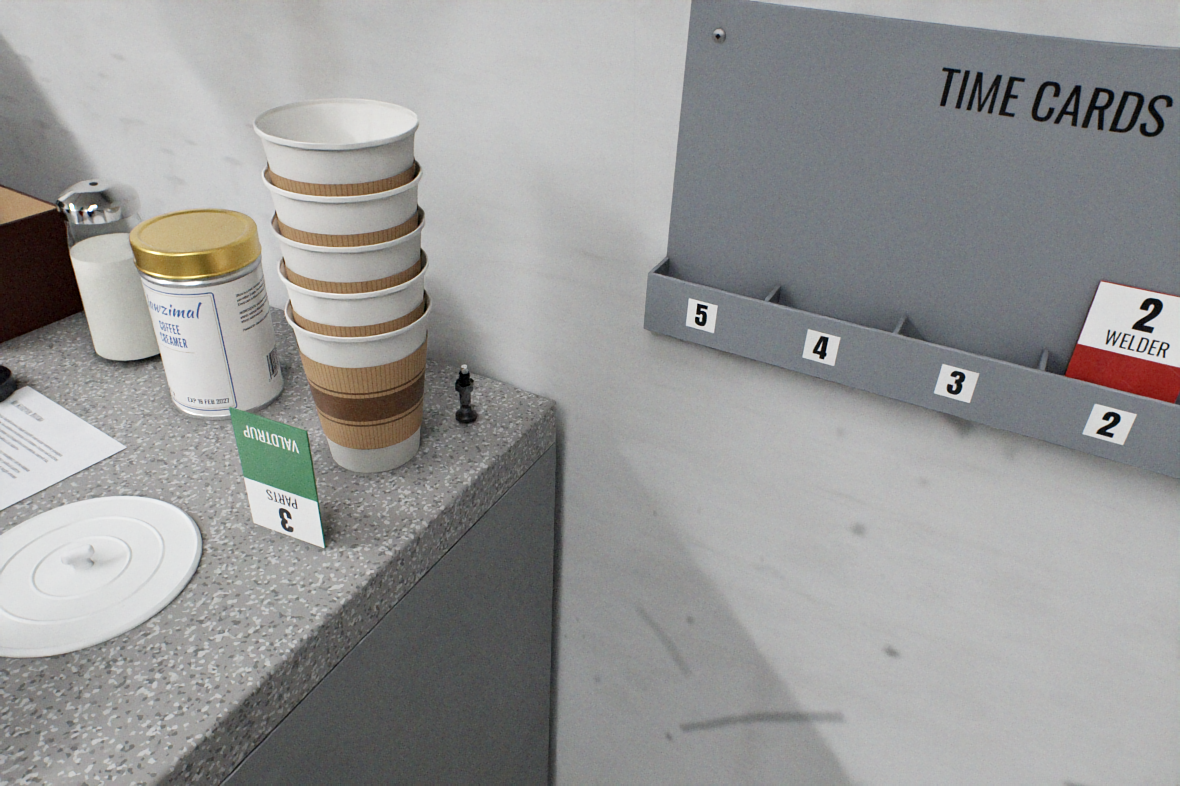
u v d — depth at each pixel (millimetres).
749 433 648
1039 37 450
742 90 531
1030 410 510
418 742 643
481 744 752
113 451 611
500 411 671
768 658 747
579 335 680
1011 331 524
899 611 660
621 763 917
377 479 598
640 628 806
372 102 541
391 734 602
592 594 815
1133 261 477
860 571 660
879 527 634
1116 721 618
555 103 597
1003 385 510
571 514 779
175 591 504
